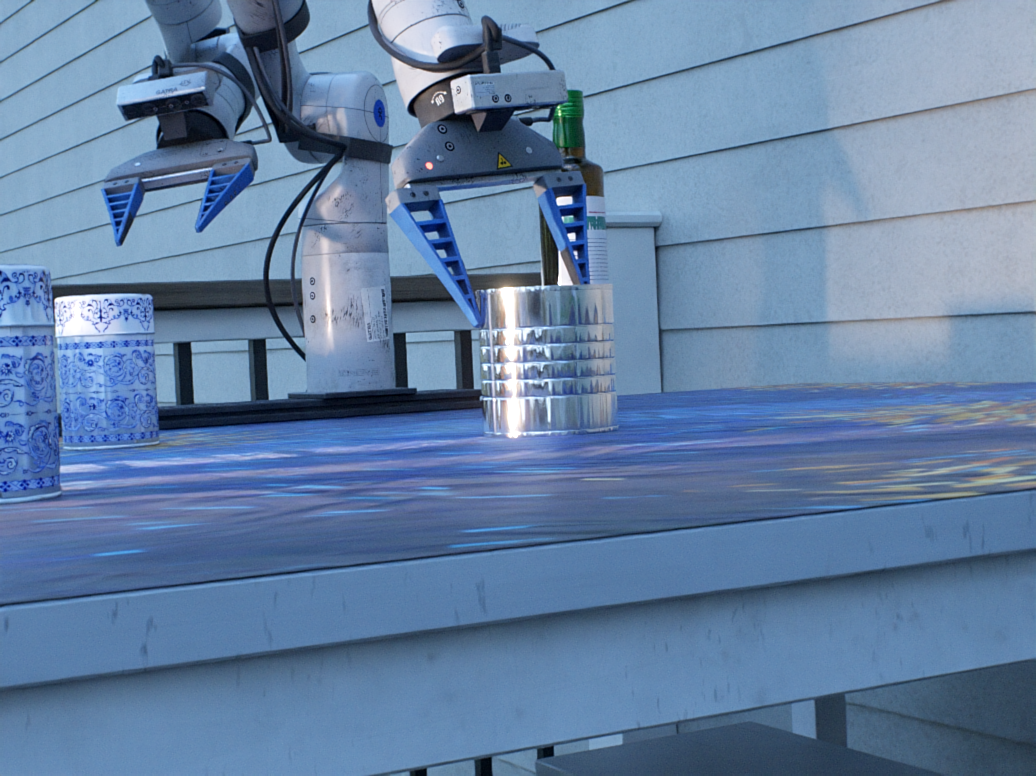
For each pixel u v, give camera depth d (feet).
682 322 8.668
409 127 11.107
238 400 13.909
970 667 2.387
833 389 6.380
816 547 2.218
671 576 2.112
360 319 5.936
